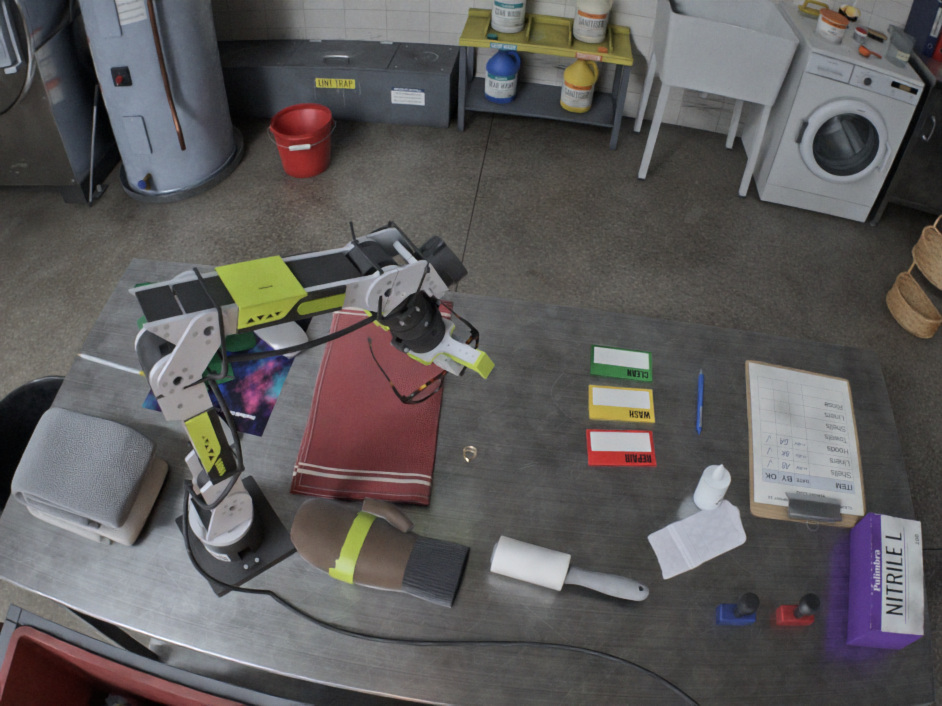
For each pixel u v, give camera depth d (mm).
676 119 3322
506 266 2596
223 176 2896
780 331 2444
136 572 876
